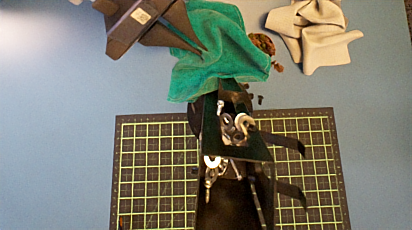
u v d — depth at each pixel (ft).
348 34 1.044
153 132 1.112
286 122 1.121
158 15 0.733
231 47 1.077
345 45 1.156
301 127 1.116
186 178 1.066
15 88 1.168
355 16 1.251
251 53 0.894
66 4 1.271
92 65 1.194
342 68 1.187
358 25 1.239
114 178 1.067
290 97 1.155
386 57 1.200
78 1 0.573
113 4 0.486
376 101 1.149
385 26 1.238
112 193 1.053
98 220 1.035
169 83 1.172
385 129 1.120
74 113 1.140
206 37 1.014
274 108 1.143
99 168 1.083
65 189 1.063
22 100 1.154
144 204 1.043
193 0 1.201
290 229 1.019
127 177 1.068
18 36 1.230
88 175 1.076
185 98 0.980
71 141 1.110
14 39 1.226
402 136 1.112
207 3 1.166
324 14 1.032
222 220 0.570
